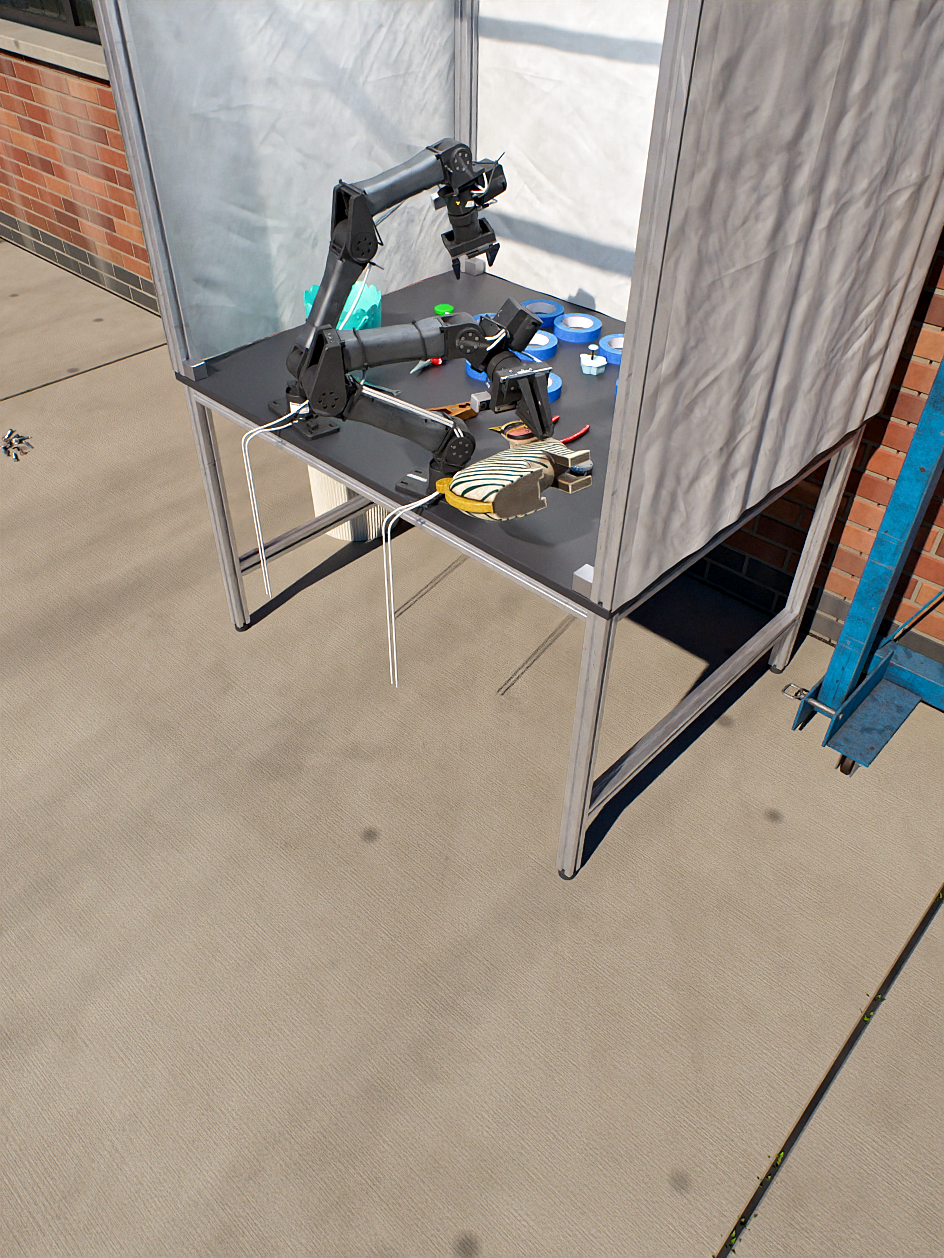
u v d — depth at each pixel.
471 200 1.878
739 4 1.013
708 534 1.639
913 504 1.826
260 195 2.112
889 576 1.934
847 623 2.057
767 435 1.640
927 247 1.781
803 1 1.099
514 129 2.361
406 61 2.243
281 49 1.998
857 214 1.480
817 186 1.338
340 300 1.848
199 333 2.163
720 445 1.501
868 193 1.473
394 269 2.506
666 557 1.563
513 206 2.473
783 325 1.469
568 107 2.229
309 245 2.271
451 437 1.658
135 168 1.865
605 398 2.070
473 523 1.691
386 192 1.773
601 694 1.672
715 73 1.038
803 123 1.231
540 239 2.459
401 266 2.519
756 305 1.367
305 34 2.022
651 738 2.059
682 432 1.389
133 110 1.789
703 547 1.674
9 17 4.320
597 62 2.125
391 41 2.187
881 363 1.903
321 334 1.537
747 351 1.416
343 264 1.805
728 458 1.556
